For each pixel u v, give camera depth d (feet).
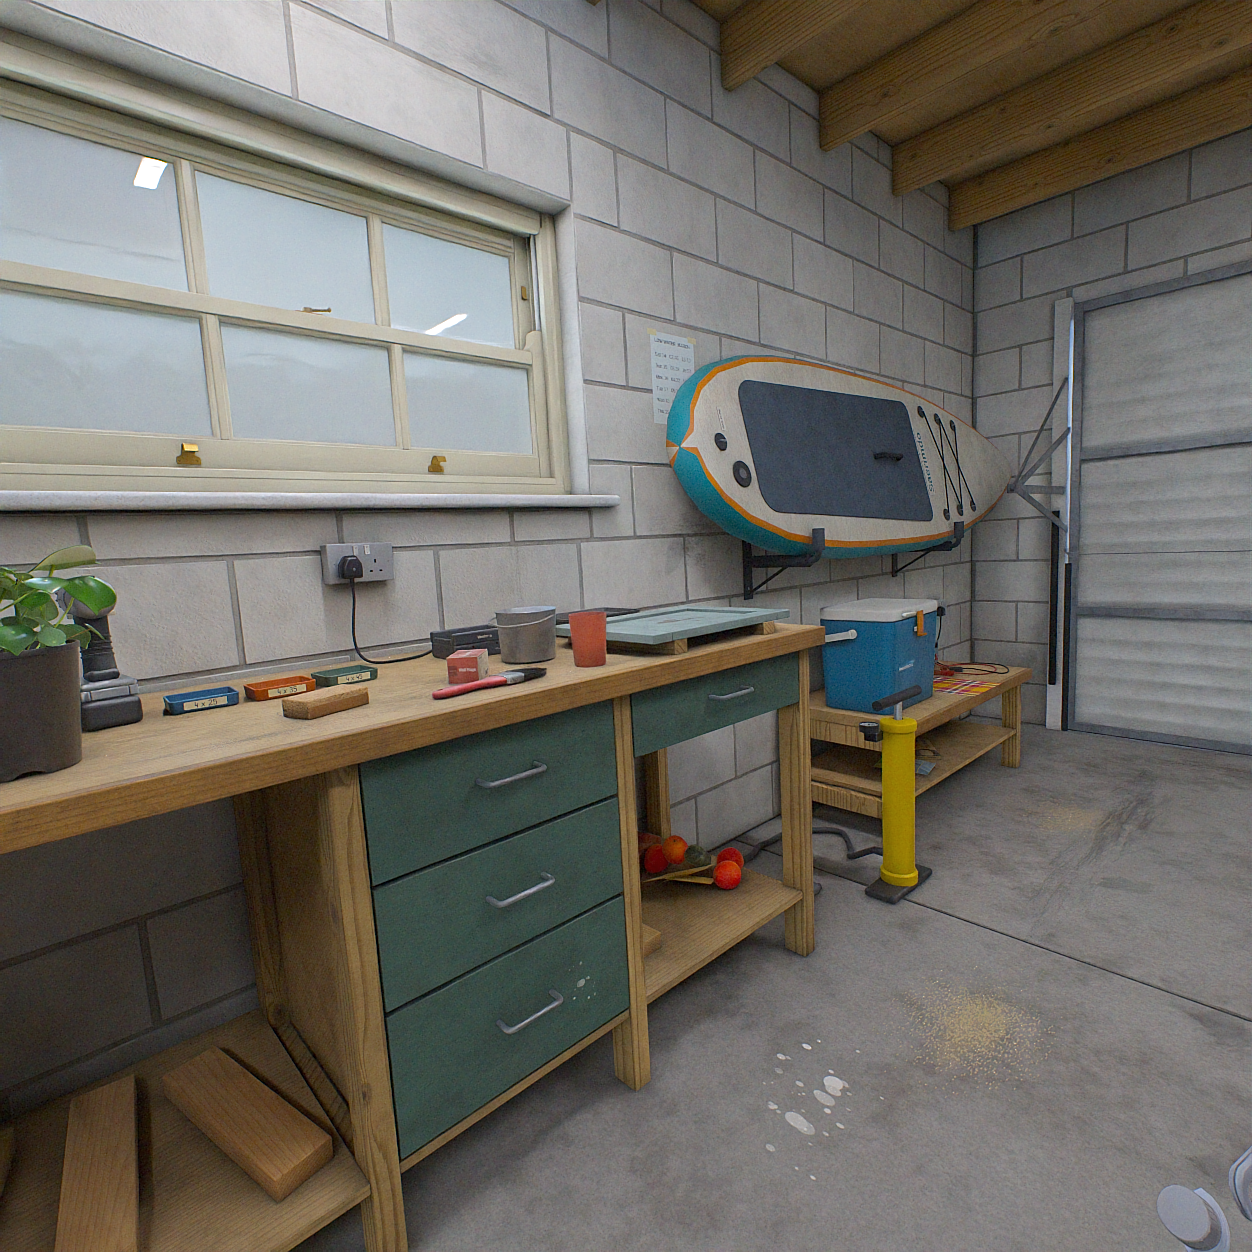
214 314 4.742
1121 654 11.340
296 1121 3.627
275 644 4.768
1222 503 10.193
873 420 9.108
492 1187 3.990
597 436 6.619
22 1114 3.934
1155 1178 3.830
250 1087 3.879
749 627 5.399
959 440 10.968
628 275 6.779
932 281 11.214
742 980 5.725
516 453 6.475
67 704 2.711
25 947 3.953
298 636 4.868
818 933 6.336
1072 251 11.174
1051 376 11.599
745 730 8.456
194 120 4.525
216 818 4.579
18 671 2.545
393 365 5.616
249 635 4.655
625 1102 4.544
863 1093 4.513
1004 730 10.171
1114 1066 4.624
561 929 4.102
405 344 5.660
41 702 2.613
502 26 5.701
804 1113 4.383
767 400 7.525
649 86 6.849
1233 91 8.839
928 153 9.755
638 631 4.684
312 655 4.952
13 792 2.456
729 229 7.760
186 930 4.496
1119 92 8.138
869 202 9.764
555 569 6.365
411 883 3.431
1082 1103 4.346
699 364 7.542
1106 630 11.452
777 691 5.479
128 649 4.205
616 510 6.835
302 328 5.127
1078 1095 4.408
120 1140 3.567
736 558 8.158
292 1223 3.202
